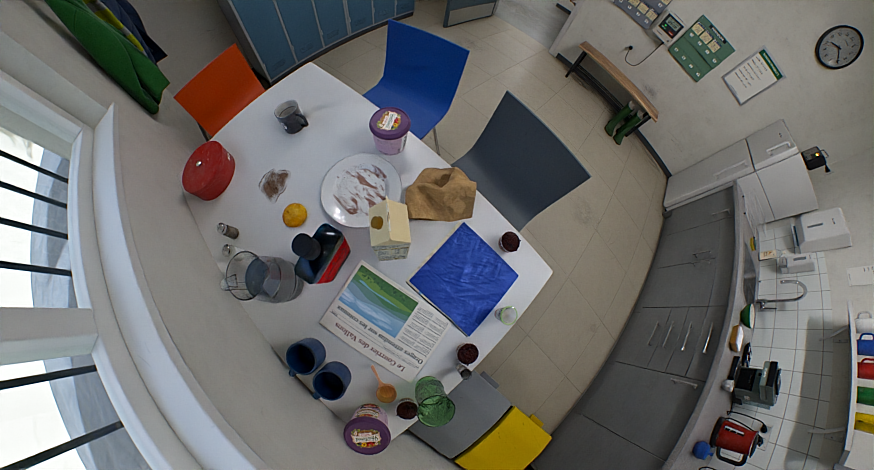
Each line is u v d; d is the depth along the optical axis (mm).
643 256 1485
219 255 609
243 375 386
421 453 669
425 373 581
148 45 581
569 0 2122
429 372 582
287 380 510
